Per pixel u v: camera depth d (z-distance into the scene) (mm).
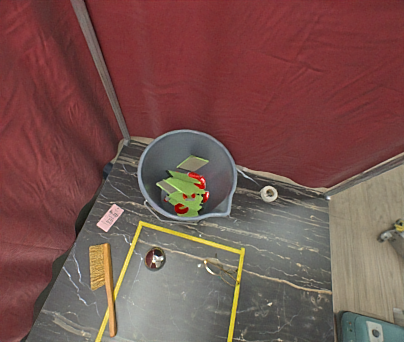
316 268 800
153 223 806
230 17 421
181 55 549
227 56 497
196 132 684
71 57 517
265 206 889
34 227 535
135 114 828
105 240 760
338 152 702
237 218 852
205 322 685
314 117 610
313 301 749
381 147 631
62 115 556
